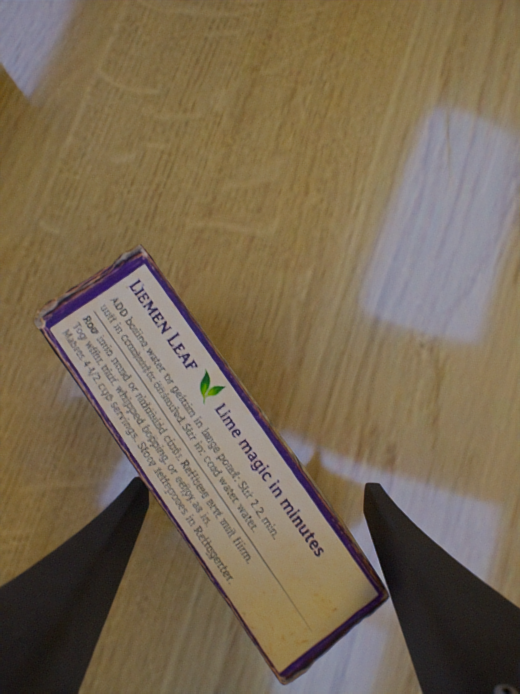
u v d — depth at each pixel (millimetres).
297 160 181
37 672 61
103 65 185
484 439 169
